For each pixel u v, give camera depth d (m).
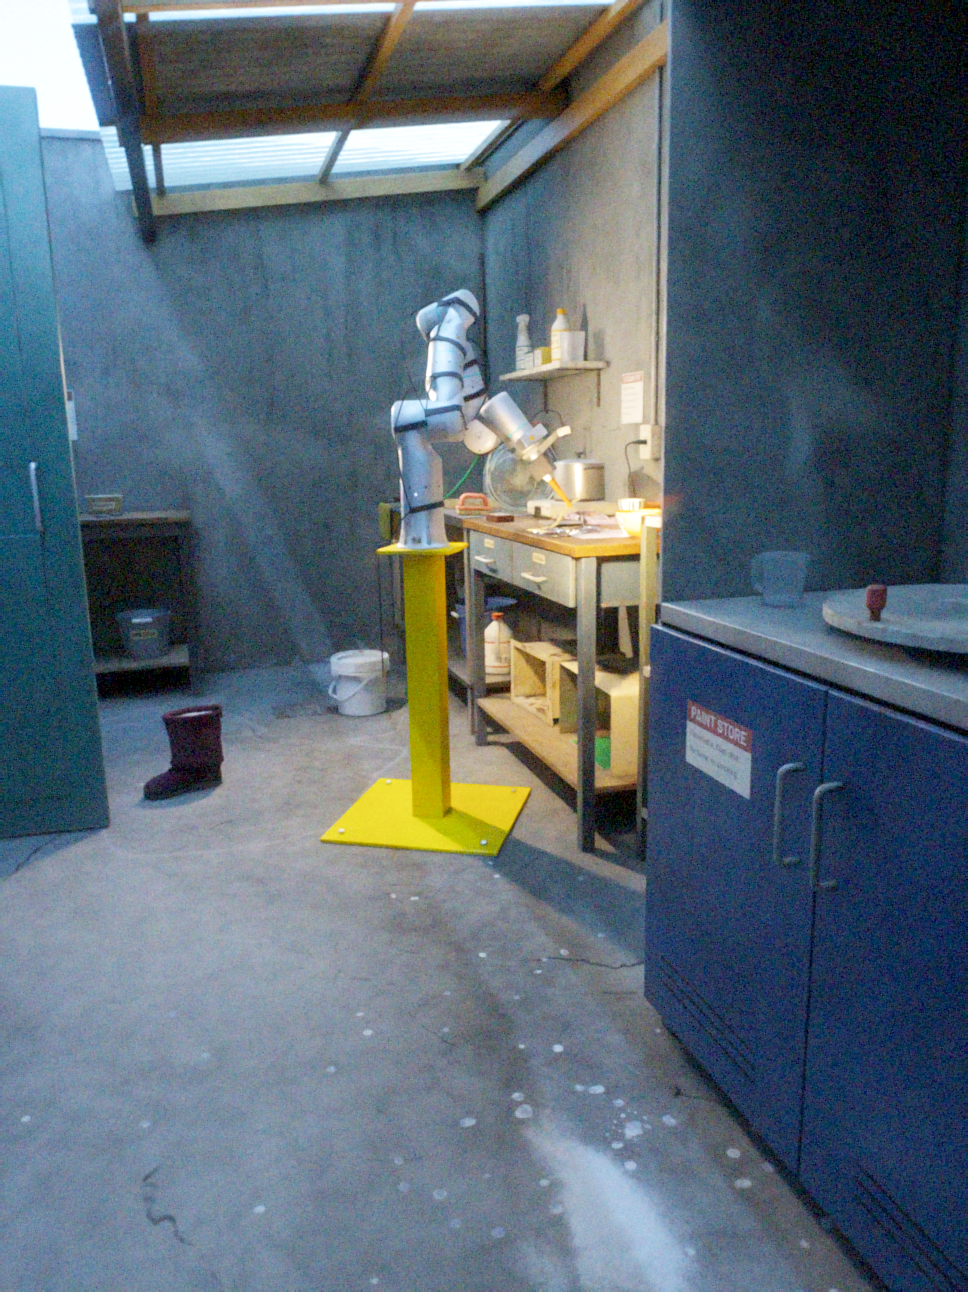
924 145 1.716
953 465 1.841
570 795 3.190
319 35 3.093
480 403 2.967
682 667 1.643
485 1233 1.414
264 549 5.054
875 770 1.182
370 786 3.313
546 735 3.215
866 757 1.196
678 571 1.736
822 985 1.322
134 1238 1.415
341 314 4.939
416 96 3.844
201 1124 1.657
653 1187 1.495
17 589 2.783
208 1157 1.578
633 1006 1.983
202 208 4.584
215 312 4.765
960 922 1.063
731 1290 1.308
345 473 5.100
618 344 3.602
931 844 1.098
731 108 1.600
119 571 4.867
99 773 2.947
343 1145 1.601
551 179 4.104
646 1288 1.313
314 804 3.155
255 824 2.995
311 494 5.069
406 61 3.453
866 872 1.213
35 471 2.698
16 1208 1.475
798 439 1.755
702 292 1.648
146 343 4.701
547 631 4.590
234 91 3.470
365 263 4.925
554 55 3.602
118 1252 1.390
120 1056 1.849
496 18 3.167
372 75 3.389
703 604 1.709
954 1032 1.084
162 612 4.785
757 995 1.488
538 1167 1.543
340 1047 1.866
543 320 4.324
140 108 3.511
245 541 5.018
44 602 2.809
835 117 1.657
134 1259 1.377
